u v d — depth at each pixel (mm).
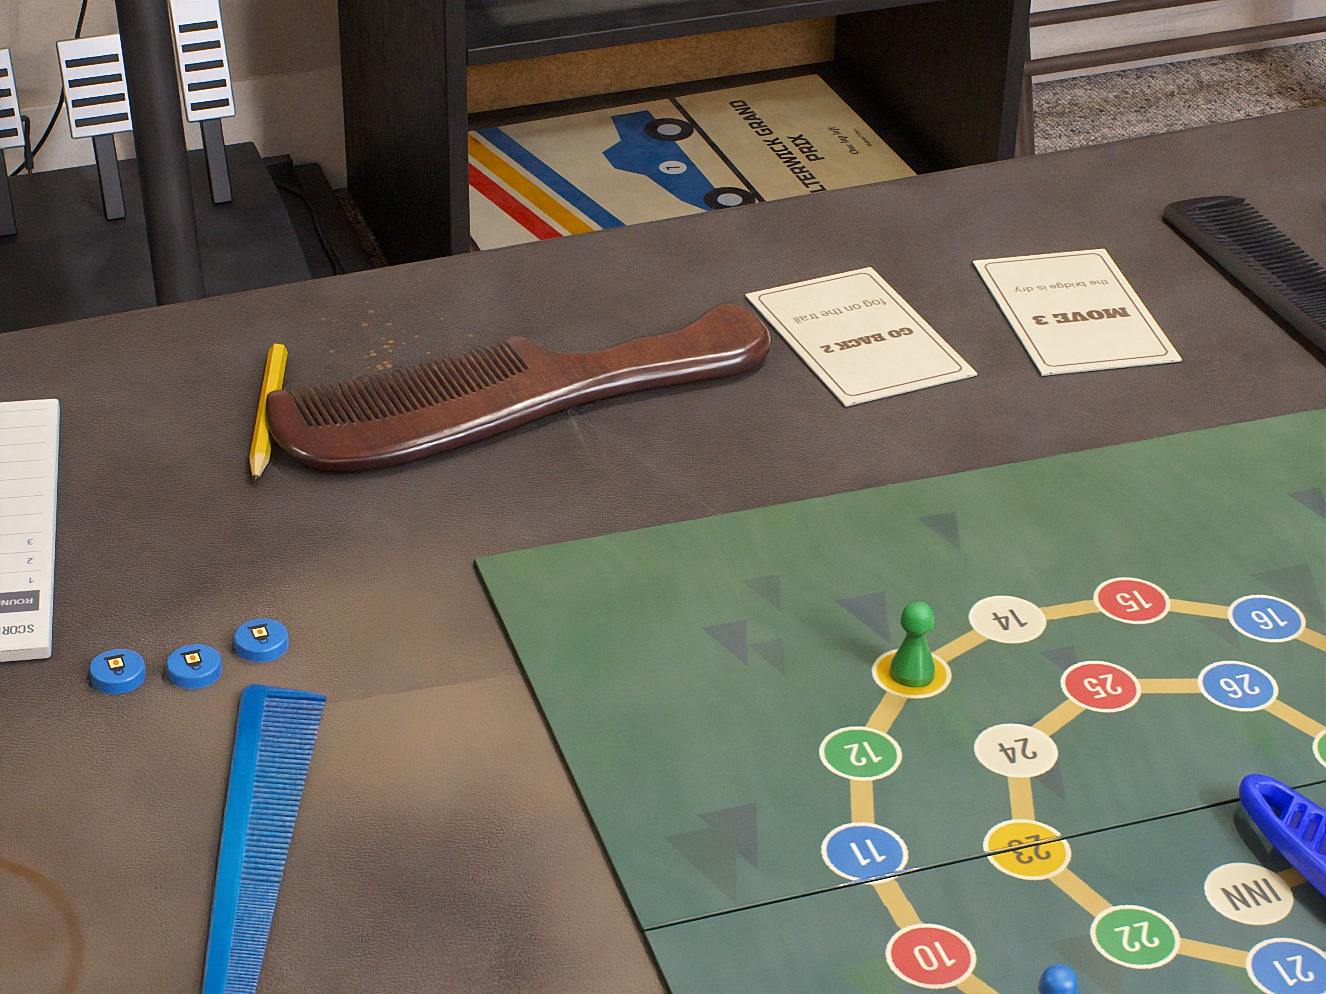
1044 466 975
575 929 779
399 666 877
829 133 2570
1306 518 952
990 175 1163
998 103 2374
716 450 984
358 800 823
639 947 774
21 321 2234
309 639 887
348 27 2468
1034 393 1021
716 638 888
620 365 1009
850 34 2663
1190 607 908
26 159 2372
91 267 2288
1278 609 908
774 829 812
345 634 890
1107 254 1106
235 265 2307
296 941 772
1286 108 2794
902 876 796
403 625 895
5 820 812
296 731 845
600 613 898
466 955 769
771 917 781
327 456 960
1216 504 958
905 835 811
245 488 958
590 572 916
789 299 1071
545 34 2176
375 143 2450
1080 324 1060
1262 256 1105
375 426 974
